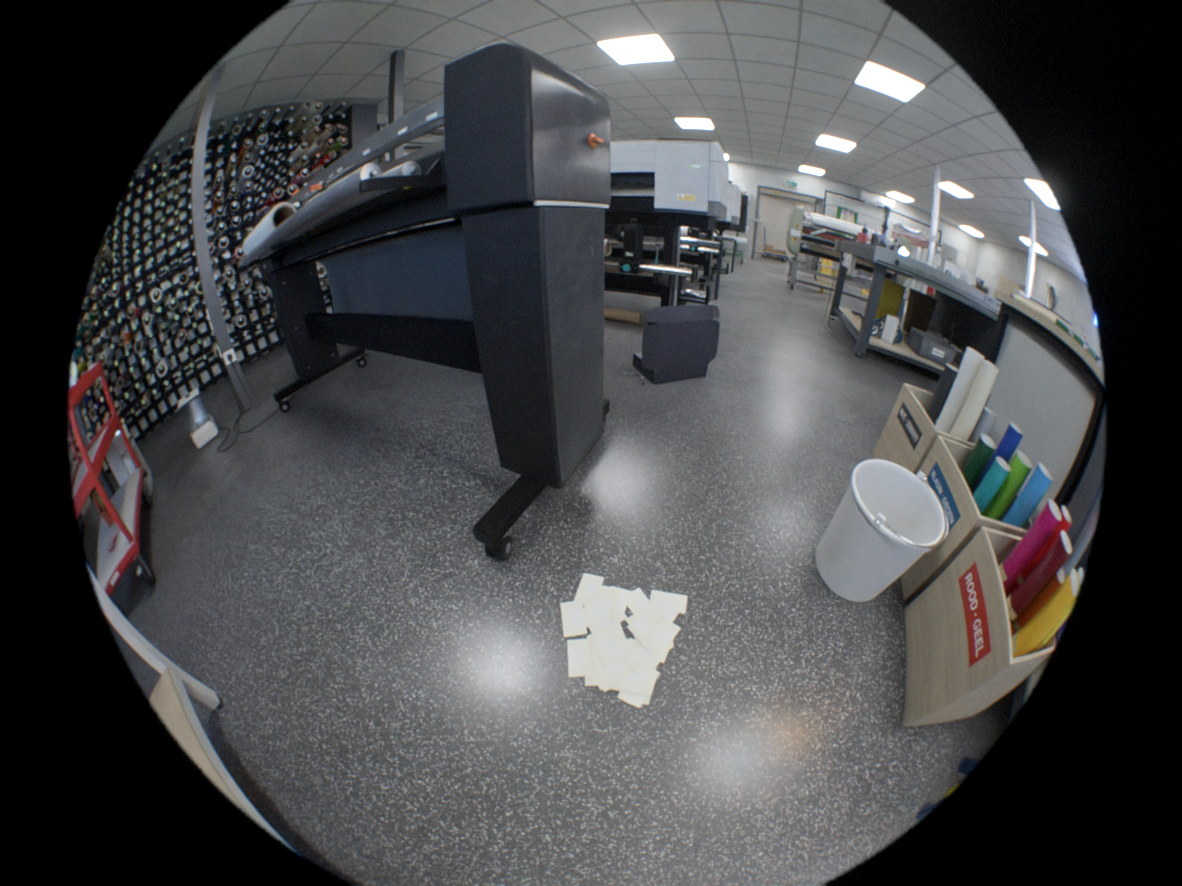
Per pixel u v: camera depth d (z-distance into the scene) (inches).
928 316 86.54
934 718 10.12
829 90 65.39
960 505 19.22
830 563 27.55
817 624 24.62
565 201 21.72
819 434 50.51
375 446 49.05
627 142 61.98
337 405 60.66
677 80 97.01
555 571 32.23
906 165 101.98
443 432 52.22
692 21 47.45
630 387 63.67
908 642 19.30
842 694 17.98
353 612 25.98
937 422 31.49
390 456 47.02
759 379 67.23
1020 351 19.09
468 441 50.22
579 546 34.84
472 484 42.56
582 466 45.53
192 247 51.14
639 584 30.82
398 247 41.92
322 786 9.97
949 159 59.95
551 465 32.97
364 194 19.95
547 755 17.34
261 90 30.97
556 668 23.82
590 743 18.28
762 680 21.25
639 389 63.02
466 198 19.99
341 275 52.89
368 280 49.26
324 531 34.09
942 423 30.29
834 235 147.93
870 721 14.62
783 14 29.73
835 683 19.12
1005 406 23.14
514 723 19.49
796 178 235.95
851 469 42.74
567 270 24.89
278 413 58.87
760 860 6.61
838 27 23.77
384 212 26.67
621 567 32.56
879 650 20.25
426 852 7.89
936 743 8.25
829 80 57.62
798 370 72.00
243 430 53.14
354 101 76.69
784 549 32.74
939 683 11.52
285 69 29.02
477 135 16.81
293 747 12.02
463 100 15.40
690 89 105.30
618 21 52.77
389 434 51.82
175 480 36.67
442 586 30.04
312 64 35.52
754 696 20.17
